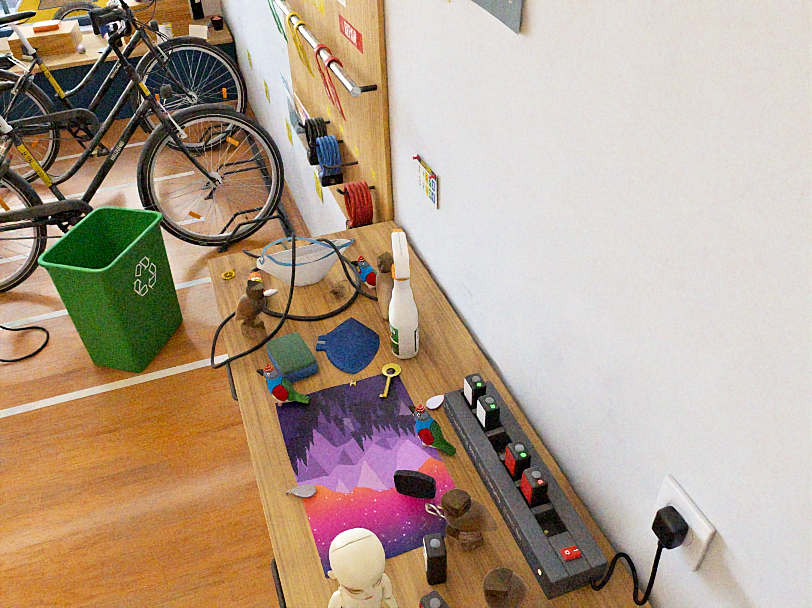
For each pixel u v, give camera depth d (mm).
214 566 1897
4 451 2245
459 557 921
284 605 987
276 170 3146
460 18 1030
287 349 1220
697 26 574
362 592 641
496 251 1115
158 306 2560
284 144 3273
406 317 1181
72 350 2646
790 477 594
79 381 2506
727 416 659
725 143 577
